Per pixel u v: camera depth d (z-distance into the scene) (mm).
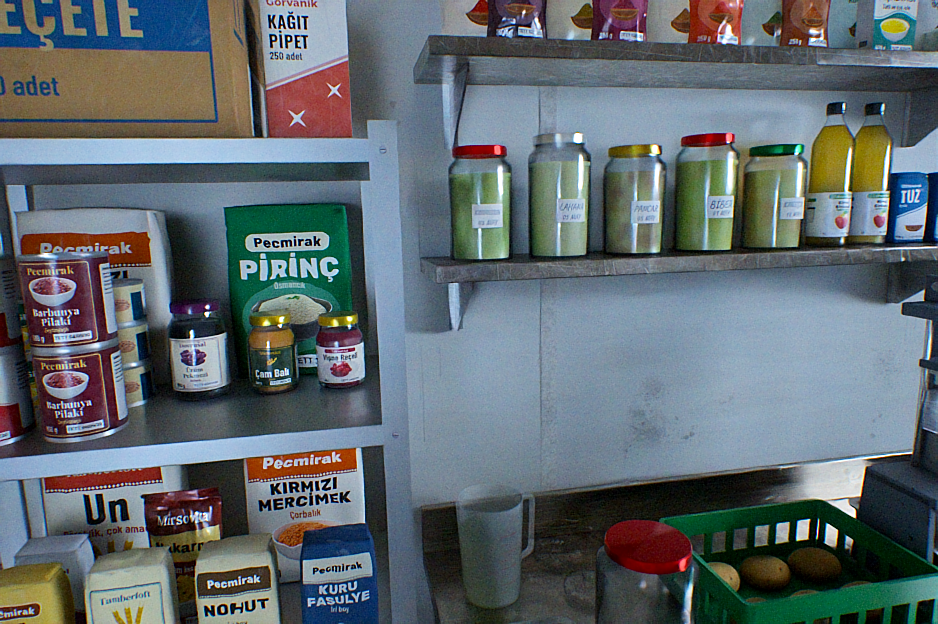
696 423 1405
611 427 1363
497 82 1163
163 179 980
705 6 1058
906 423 1525
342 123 900
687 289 1344
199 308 915
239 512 1228
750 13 1171
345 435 802
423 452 1285
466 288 1110
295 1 861
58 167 719
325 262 1043
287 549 1087
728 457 1437
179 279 1134
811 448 1480
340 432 800
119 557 850
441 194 1204
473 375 1279
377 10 1126
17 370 781
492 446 1314
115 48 723
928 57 1120
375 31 1131
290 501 1074
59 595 826
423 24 1145
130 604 832
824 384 1457
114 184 1087
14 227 1051
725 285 1361
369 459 1264
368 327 1201
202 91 749
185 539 954
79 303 755
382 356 792
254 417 851
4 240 1031
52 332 748
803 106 1327
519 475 1338
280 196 1145
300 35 870
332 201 1165
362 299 1207
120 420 813
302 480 1071
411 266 1216
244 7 857
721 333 1379
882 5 1117
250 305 1031
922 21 1245
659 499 1372
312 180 1105
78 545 929
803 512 1219
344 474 1087
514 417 1313
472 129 1195
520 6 989
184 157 710
